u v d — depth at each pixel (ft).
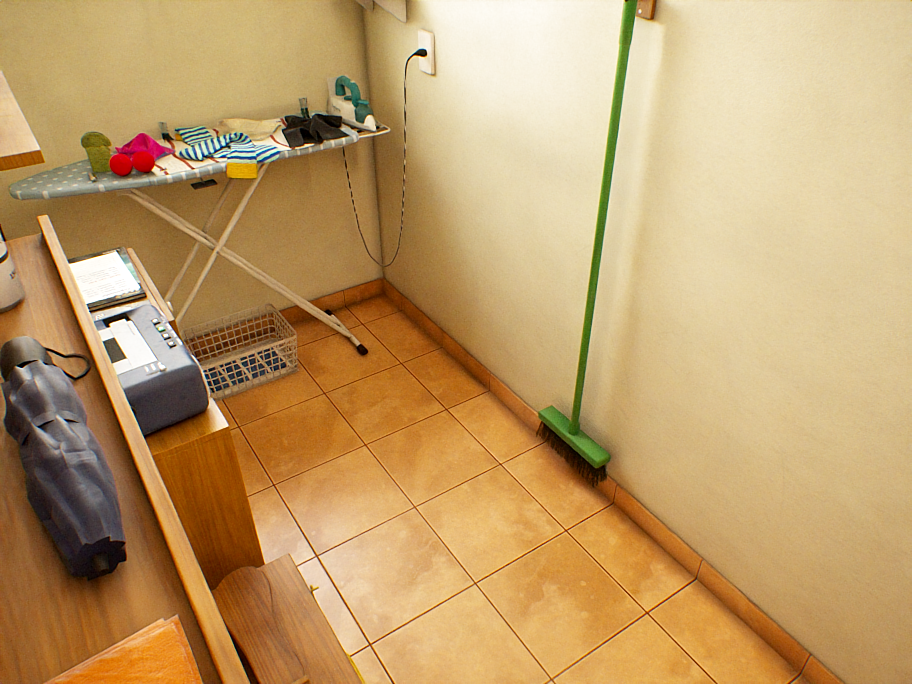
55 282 2.419
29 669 1.294
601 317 6.252
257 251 8.808
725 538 5.834
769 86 4.207
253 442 7.734
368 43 8.207
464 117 7.037
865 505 4.598
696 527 6.099
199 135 7.343
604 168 5.333
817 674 5.417
